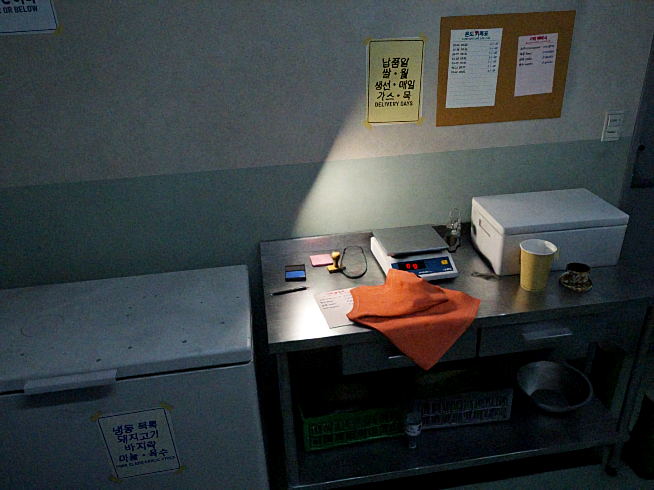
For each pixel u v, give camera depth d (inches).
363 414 78.71
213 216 81.17
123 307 70.81
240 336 63.97
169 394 63.25
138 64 70.62
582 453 89.15
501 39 76.26
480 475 85.96
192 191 79.02
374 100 77.41
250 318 68.63
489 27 75.29
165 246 82.02
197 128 75.28
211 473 69.57
